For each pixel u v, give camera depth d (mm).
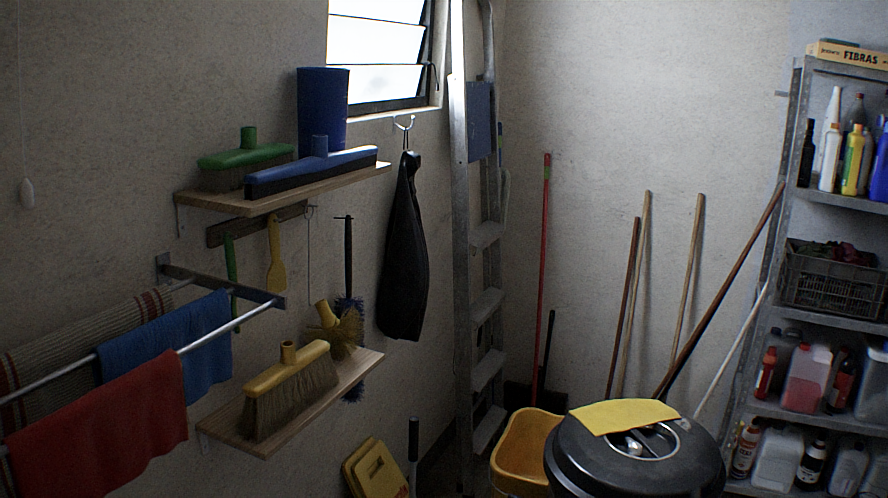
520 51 2739
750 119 2417
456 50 2161
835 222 2366
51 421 614
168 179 1102
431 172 2257
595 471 1647
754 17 2301
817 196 2093
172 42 1040
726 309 2655
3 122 757
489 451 3000
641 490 1569
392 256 1943
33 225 838
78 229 924
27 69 776
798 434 2439
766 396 2457
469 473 2556
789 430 2522
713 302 2453
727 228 2570
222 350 1030
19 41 752
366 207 1851
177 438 816
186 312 939
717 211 2571
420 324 2056
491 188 2619
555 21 2642
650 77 2545
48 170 849
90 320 866
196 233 1199
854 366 2241
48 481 608
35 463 588
